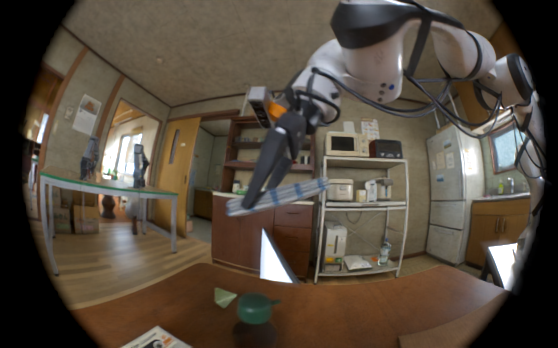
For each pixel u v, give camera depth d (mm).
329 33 1100
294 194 182
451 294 92
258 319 98
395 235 1465
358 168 1739
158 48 1102
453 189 1015
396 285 215
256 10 898
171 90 1994
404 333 74
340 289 253
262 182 162
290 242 1273
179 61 1409
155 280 712
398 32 101
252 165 1637
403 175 1610
